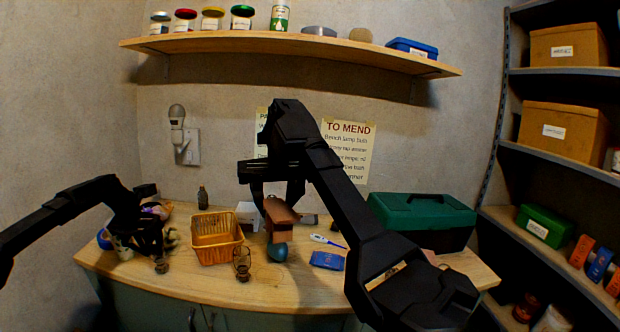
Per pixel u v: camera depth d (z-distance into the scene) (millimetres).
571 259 389
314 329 490
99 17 390
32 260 234
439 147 826
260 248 613
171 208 665
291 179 397
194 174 794
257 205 397
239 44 568
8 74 152
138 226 352
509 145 728
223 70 695
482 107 787
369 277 168
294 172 381
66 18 272
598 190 429
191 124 740
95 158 505
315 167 251
